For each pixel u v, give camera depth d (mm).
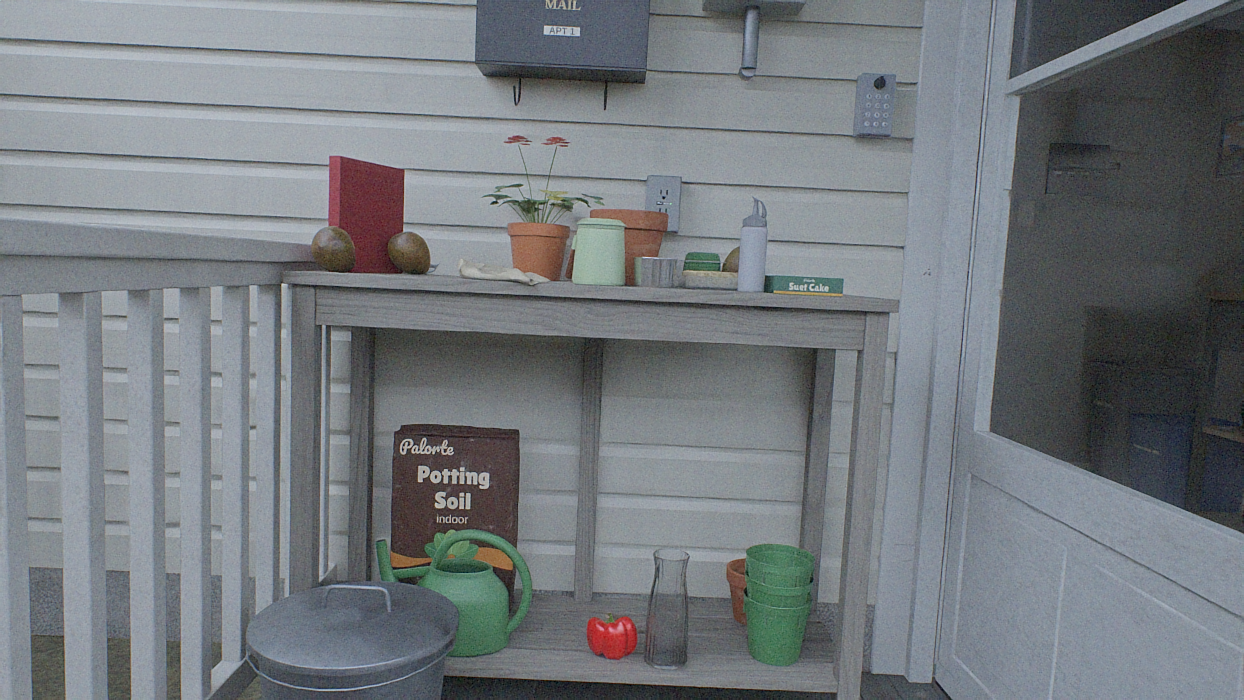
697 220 1751
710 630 1661
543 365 1781
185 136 1732
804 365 1783
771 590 1494
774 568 1489
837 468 1806
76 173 1739
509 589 1683
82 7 1706
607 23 1610
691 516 1815
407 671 1155
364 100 1725
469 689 1697
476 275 1407
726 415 1793
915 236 1748
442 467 1651
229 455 1327
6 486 812
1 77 1719
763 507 1820
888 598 1827
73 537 945
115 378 1786
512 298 1400
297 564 1440
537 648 1553
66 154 1745
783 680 1470
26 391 1785
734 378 1785
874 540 1821
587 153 1737
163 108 1735
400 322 1404
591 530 1764
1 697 831
